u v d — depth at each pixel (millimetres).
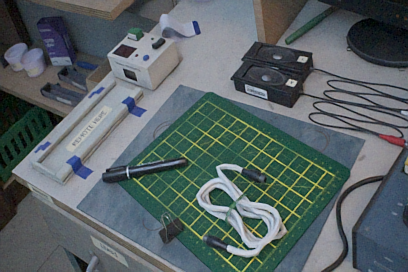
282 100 773
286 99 766
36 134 2037
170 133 794
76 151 819
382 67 787
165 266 630
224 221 646
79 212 728
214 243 602
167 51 896
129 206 709
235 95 829
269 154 709
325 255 581
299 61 802
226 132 764
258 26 860
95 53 1664
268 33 870
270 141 727
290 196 648
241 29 965
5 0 1780
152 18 1221
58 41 1618
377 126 702
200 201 657
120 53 915
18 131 1958
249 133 750
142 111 860
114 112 850
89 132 845
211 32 984
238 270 591
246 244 593
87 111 881
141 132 818
